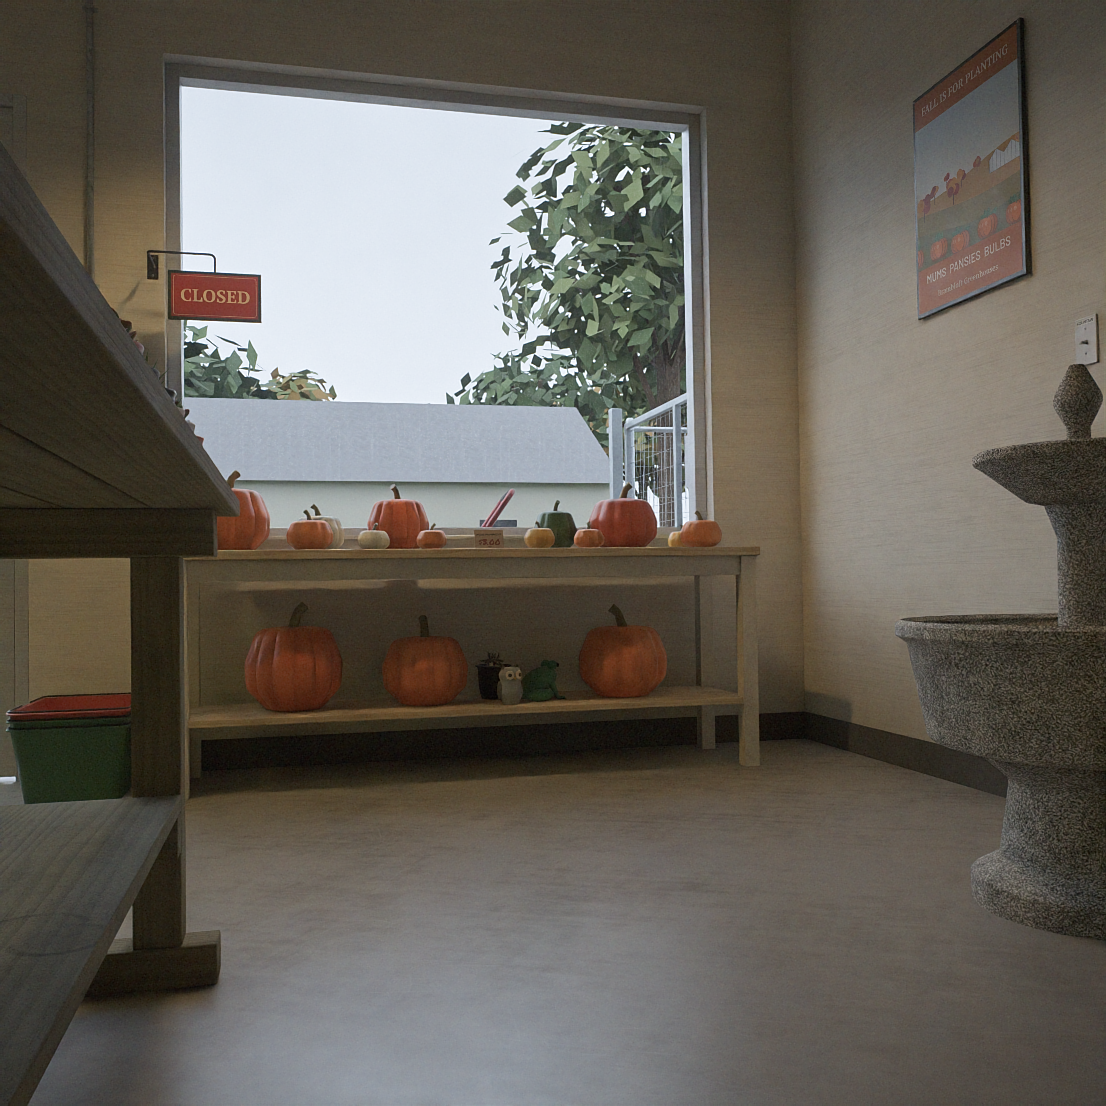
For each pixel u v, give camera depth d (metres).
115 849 1.237
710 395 3.868
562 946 1.706
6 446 0.875
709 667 3.699
